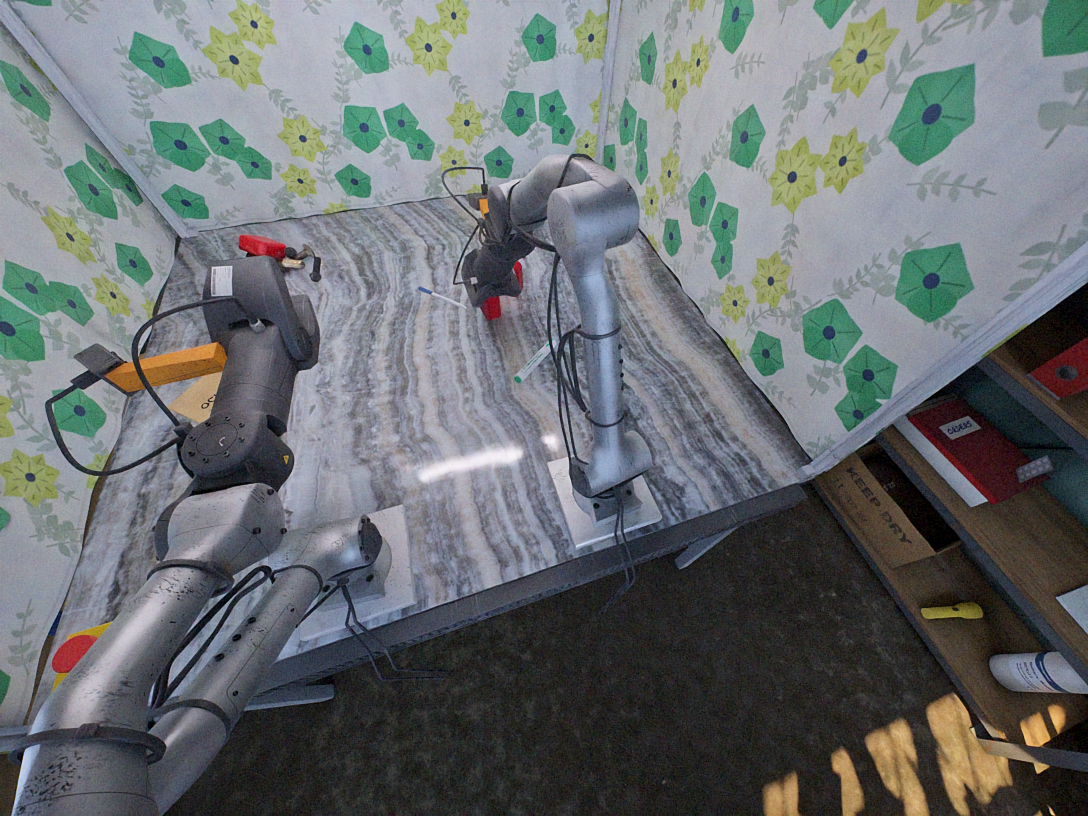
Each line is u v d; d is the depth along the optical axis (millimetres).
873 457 1573
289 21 847
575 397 559
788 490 726
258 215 1115
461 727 1150
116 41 798
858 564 1444
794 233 679
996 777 1127
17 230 661
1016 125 403
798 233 671
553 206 383
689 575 1403
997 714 1127
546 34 999
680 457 754
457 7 911
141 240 930
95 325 763
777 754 1139
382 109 1016
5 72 706
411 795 1067
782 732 1167
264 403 404
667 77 889
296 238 1094
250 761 1095
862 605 1367
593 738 1146
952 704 1219
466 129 1106
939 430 1144
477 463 733
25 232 673
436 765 1102
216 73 873
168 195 1015
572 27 1003
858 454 1438
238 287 439
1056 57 368
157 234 995
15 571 538
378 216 1165
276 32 857
